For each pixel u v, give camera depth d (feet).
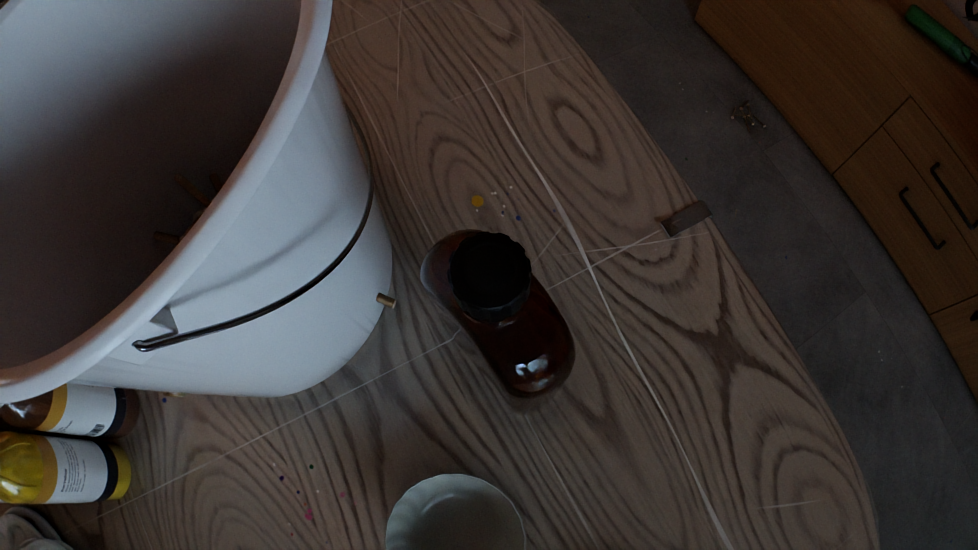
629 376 1.285
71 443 1.034
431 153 1.491
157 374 0.682
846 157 3.892
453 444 1.244
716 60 4.584
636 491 1.198
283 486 1.214
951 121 2.847
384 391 1.287
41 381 0.439
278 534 1.176
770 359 1.286
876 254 3.952
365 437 1.252
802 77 3.890
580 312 1.338
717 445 1.224
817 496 1.169
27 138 0.837
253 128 1.325
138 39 0.940
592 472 1.216
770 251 3.980
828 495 1.168
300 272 0.788
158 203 1.288
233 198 0.495
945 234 3.238
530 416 1.261
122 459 1.197
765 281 3.904
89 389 1.078
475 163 1.477
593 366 1.295
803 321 3.796
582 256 1.380
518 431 1.251
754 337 1.305
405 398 1.281
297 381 1.154
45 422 0.928
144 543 1.159
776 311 3.827
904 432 3.482
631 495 1.195
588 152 1.480
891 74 3.045
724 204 4.113
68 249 0.987
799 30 3.630
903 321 3.763
